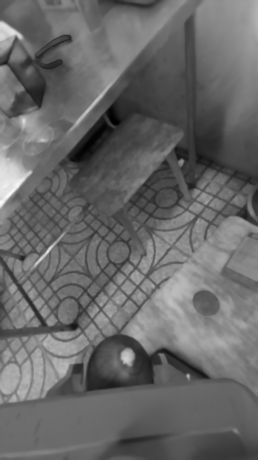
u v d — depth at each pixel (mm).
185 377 174
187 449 117
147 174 632
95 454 117
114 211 620
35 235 1262
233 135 847
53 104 374
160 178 1123
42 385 916
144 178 630
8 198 323
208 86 756
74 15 479
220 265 405
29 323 1048
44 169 339
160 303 413
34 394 913
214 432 125
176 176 816
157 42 363
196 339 373
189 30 467
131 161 673
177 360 355
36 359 968
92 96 345
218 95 757
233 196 955
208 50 663
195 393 149
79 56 405
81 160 1384
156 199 1081
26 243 1261
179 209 1016
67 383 182
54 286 1082
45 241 1219
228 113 785
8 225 1371
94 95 344
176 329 388
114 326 907
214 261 411
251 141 813
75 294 1026
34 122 372
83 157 1389
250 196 733
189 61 523
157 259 956
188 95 602
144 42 352
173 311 401
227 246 414
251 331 353
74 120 337
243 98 705
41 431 130
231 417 131
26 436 128
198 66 725
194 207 995
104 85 345
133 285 947
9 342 1045
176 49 733
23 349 1007
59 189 1348
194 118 669
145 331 404
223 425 127
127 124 744
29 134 363
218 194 981
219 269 402
